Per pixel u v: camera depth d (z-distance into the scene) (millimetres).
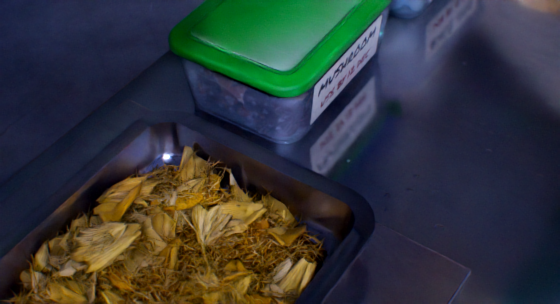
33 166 657
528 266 578
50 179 639
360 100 701
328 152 660
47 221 567
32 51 2132
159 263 559
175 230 575
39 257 558
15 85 2041
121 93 715
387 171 644
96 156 605
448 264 574
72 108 1978
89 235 546
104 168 599
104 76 2056
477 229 602
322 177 585
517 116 683
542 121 678
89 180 589
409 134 672
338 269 530
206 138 618
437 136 669
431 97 702
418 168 645
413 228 604
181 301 518
